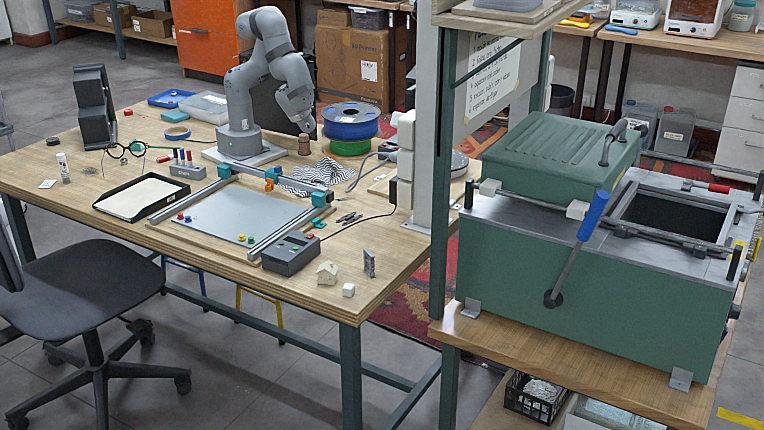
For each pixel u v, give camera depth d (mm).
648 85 4380
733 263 1359
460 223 1635
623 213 1645
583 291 1540
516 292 1635
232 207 2042
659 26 3905
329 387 2500
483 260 1645
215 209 2032
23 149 2448
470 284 1695
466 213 1614
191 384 2479
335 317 1678
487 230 1604
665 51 4246
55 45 6257
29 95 5134
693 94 4265
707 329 1426
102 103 2487
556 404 2137
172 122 2661
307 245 1804
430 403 2431
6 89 5248
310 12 5471
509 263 1611
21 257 2489
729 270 1369
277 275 1772
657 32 3797
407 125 1840
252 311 2886
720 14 3661
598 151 1609
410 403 2234
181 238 1916
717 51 3540
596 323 1557
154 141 2506
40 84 5345
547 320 1622
